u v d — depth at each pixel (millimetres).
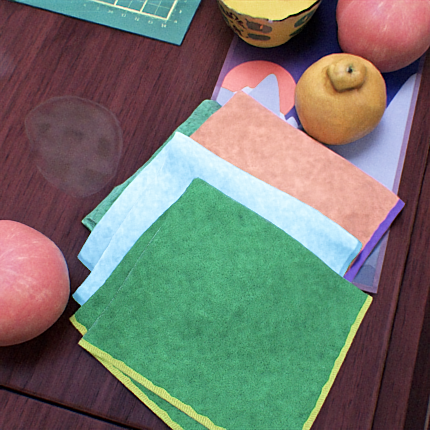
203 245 465
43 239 447
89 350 461
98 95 567
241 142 513
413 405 1175
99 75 576
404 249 505
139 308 468
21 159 541
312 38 588
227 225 469
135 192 492
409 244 535
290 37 560
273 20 520
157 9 602
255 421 444
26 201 524
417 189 526
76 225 515
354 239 479
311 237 476
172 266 464
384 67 540
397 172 530
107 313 466
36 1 608
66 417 454
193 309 457
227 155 509
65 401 458
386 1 509
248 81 568
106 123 554
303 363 460
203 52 586
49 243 448
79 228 514
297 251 465
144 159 540
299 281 465
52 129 552
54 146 545
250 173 503
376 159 535
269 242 464
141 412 455
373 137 544
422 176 558
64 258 460
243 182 482
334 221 489
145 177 495
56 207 522
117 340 466
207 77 574
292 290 463
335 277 475
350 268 490
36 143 547
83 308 480
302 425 448
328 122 497
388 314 483
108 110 560
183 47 588
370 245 497
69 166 537
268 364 456
